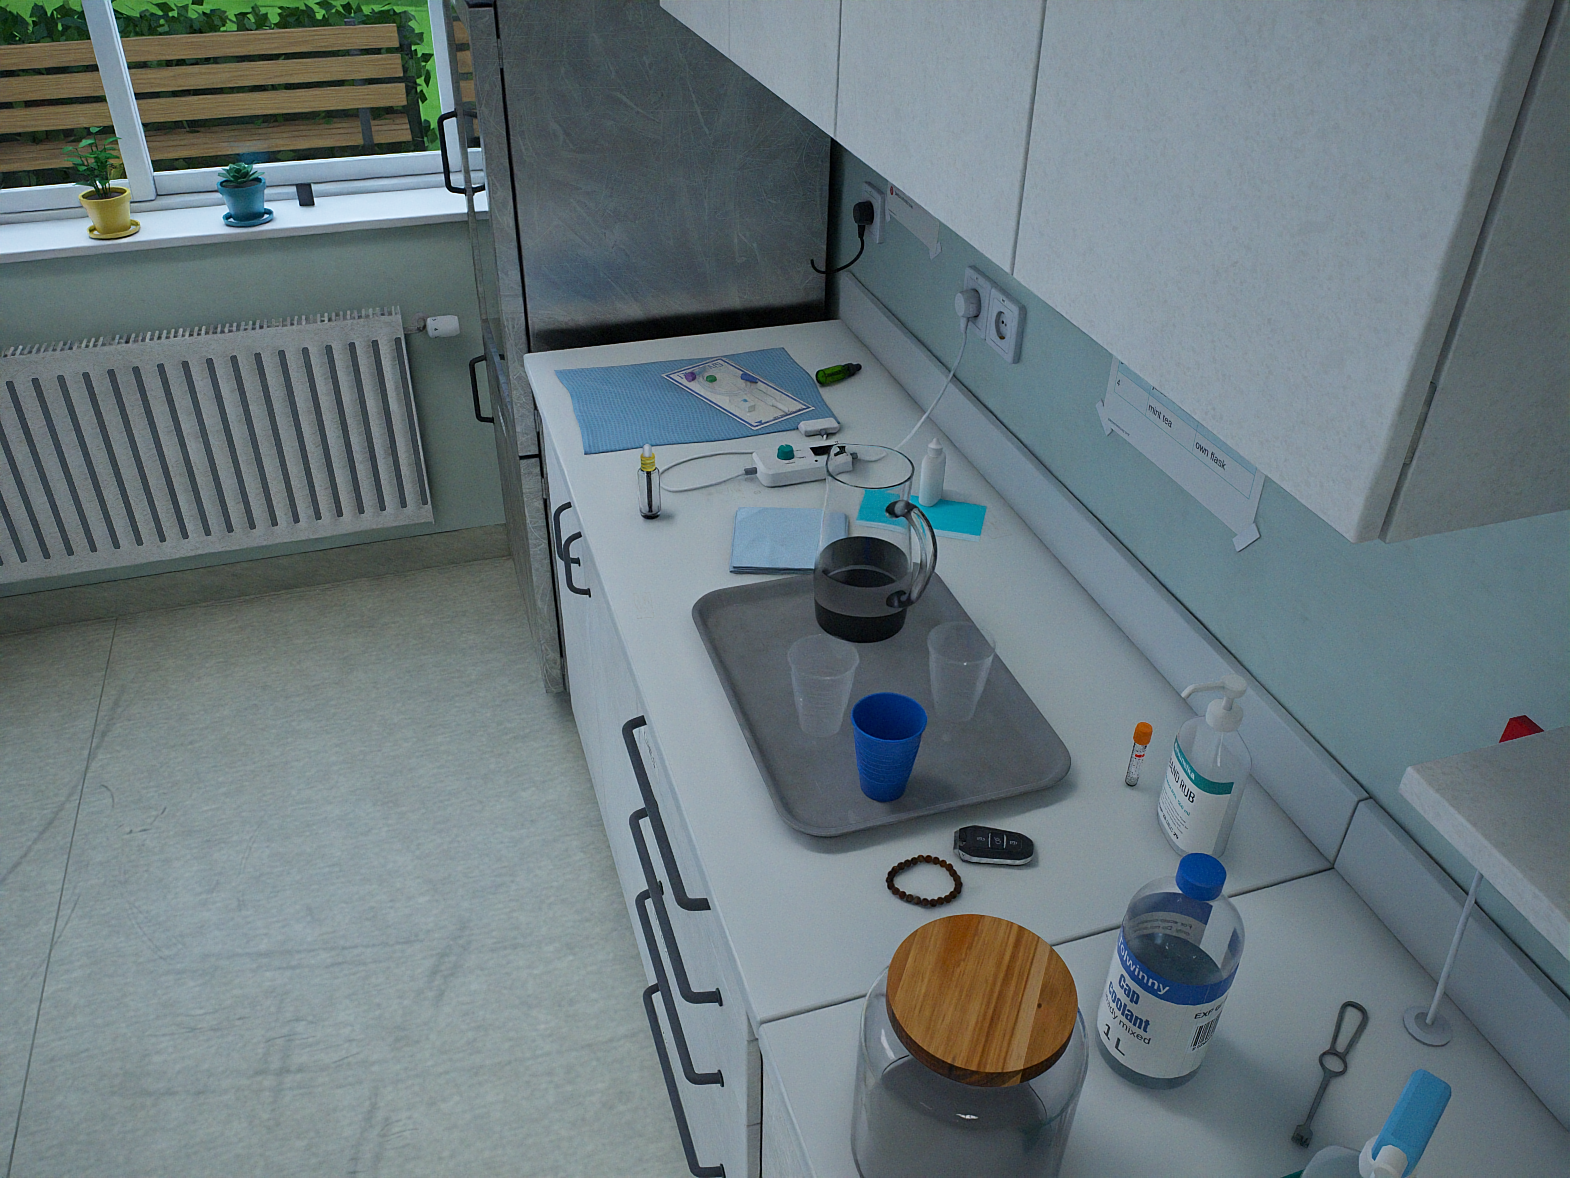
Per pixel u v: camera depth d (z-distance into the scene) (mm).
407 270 2746
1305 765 1200
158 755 2570
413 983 2118
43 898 2245
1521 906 651
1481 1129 956
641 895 1619
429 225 2707
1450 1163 933
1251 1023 1037
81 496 2713
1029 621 1510
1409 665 1072
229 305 2664
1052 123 847
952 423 1875
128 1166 1825
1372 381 601
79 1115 1890
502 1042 2026
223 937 2186
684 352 2144
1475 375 590
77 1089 1927
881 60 1107
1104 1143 944
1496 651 977
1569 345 599
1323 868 1187
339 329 2692
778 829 1213
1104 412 1487
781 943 1098
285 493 2866
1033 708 1340
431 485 3053
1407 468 615
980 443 1792
